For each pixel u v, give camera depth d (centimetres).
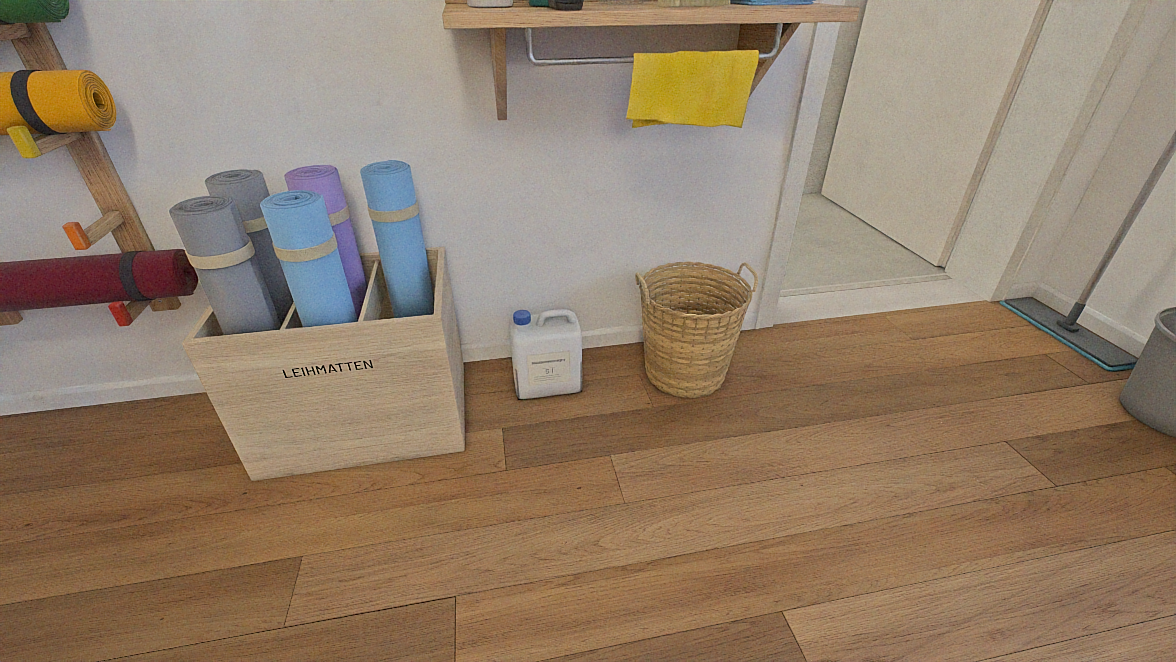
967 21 195.5
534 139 137.8
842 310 194.4
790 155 151.9
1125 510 123.0
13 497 126.1
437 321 116.1
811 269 220.6
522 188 144.1
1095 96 160.9
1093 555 113.6
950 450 138.4
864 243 241.3
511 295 161.0
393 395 124.3
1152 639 99.4
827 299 200.8
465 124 132.7
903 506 124.0
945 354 172.4
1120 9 149.6
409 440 132.5
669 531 118.5
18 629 101.0
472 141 135.2
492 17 95.9
